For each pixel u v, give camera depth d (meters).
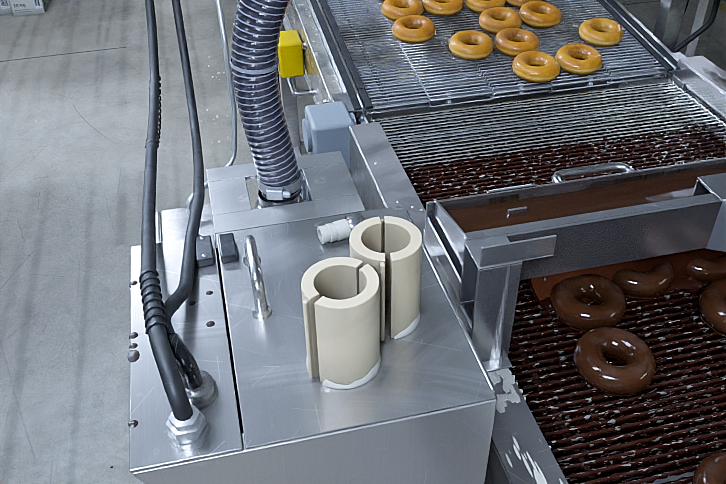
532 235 0.790
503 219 0.868
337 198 0.865
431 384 0.643
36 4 4.197
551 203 0.890
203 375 0.635
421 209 1.049
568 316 0.915
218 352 0.676
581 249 0.820
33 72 3.617
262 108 0.791
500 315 0.779
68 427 1.930
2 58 3.755
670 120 1.394
